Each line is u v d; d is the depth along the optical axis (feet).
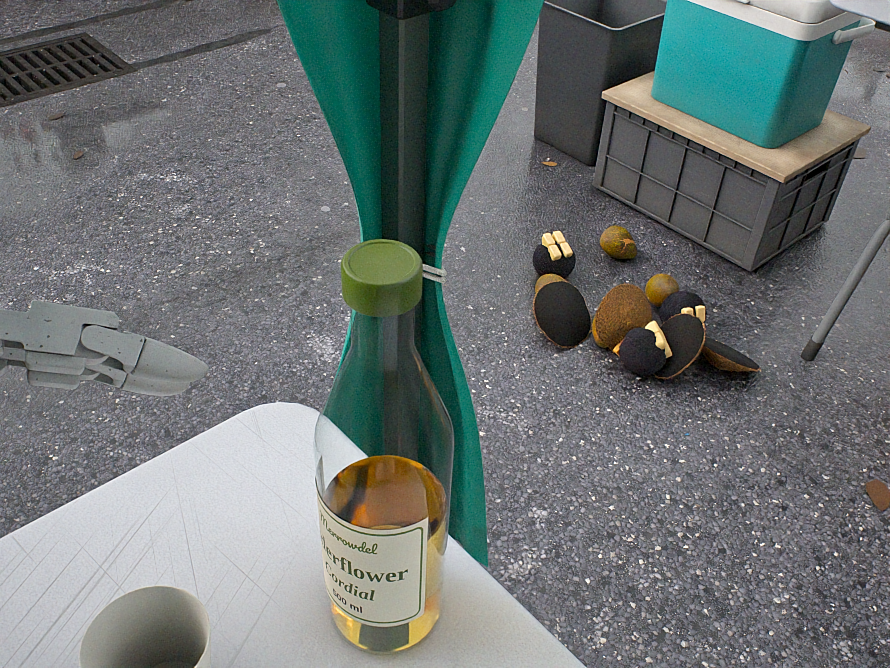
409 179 2.400
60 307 1.216
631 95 6.956
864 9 4.603
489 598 1.683
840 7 4.699
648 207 7.202
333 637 1.607
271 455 1.939
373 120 2.402
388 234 2.546
